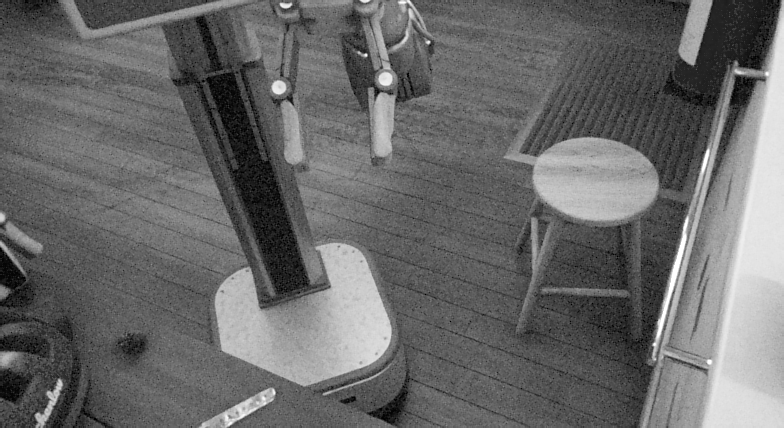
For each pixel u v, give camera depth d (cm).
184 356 67.5
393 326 150.1
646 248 192.5
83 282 202.8
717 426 47.3
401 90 69.4
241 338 151.5
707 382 51.5
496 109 244.9
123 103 269.8
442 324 180.3
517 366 169.3
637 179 149.9
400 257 198.5
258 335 151.6
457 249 198.7
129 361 67.7
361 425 60.5
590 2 292.9
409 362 172.9
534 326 177.2
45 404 58.0
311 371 143.7
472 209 209.9
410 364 172.4
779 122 69.5
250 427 61.4
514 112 242.7
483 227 204.1
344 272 162.5
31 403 56.9
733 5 127.1
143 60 292.2
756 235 59.2
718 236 117.0
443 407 163.1
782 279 55.6
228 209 135.7
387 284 191.7
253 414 62.3
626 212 143.0
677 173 212.4
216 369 66.1
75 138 255.7
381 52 39.6
